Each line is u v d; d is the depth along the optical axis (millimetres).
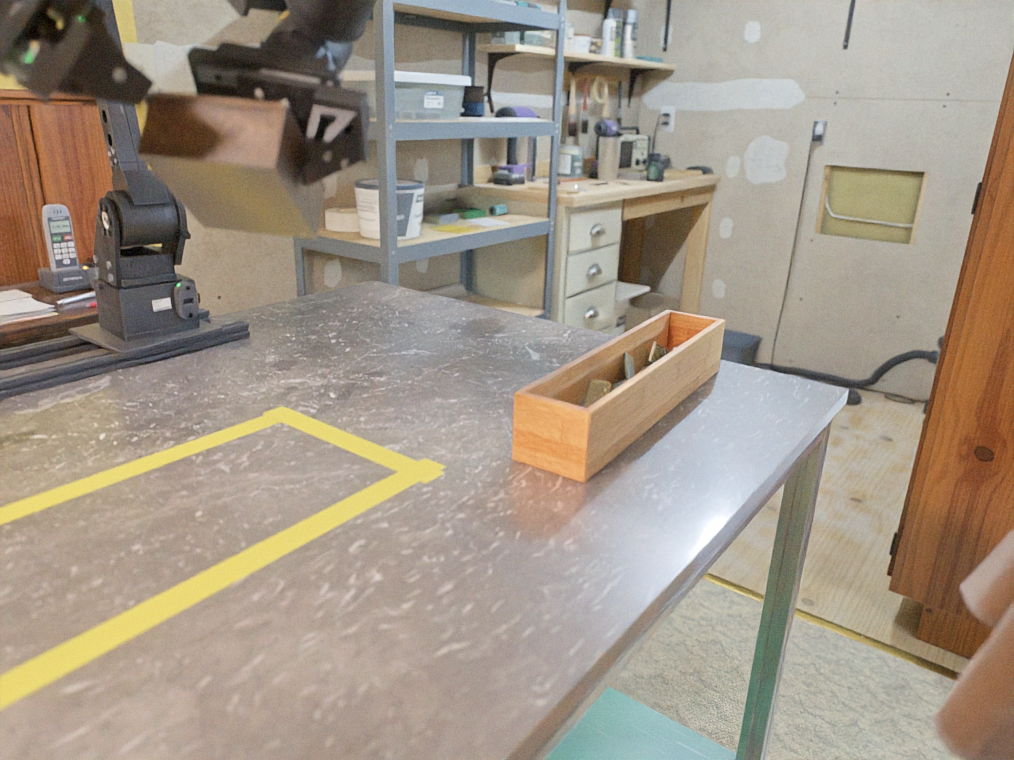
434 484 668
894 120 3039
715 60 3403
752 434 792
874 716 1547
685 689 1603
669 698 1577
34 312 1394
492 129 2207
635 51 3263
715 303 3703
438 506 632
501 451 735
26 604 497
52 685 430
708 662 1683
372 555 562
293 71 499
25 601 500
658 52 3552
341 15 524
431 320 1162
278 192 472
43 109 1598
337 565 549
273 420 788
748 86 3345
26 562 541
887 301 3228
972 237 1526
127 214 877
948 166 2967
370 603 509
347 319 1153
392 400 850
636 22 3215
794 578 992
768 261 3493
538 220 2529
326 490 652
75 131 1658
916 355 3047
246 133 446
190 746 393
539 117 2877
